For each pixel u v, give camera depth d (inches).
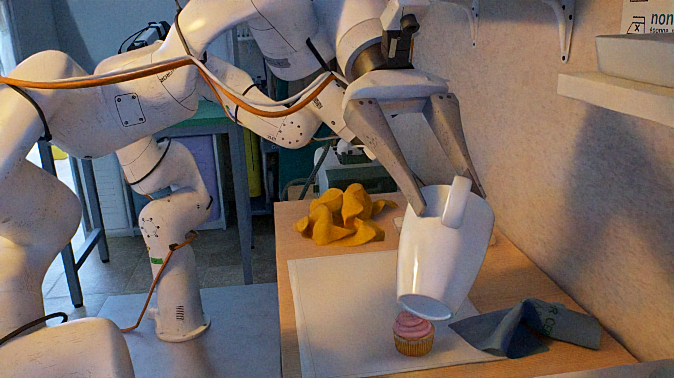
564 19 35.05
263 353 45.42
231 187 156.94
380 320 35.06
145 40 100.49
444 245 18.22
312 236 47.97
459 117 21.40
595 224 34.26
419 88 21.67
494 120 48.81
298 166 105.73
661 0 26.63
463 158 20.23
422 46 69.57
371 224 50.67
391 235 48.24
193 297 47.81
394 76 21.47
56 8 111.25
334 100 41.89
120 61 40.03
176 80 23.47
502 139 47.42
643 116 14.82
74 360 20.56
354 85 20.80
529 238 43.72
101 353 20.92
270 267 122.40
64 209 23.86
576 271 36.96
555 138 38.37
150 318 49.38
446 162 63.66
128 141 25.00
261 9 21.92
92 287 116.62
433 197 19.27
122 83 23.75
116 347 21.39
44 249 23.99
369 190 62.36
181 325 47.71
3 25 208.92
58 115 22.06
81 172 136.24
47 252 24.10
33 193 22.04
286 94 101.73
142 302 54.41
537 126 40.88
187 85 23.51
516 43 43.18
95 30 114.65
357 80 20.95
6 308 21.12
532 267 41.23
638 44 15.71
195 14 22.34
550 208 39.90
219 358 44.99
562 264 38.78
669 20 26.21
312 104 42.29
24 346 20.45
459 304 18.23
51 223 23.37
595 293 34.83
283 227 51.12
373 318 35.32
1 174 20.42
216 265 124.53
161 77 23.61
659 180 28.06
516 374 29.41
